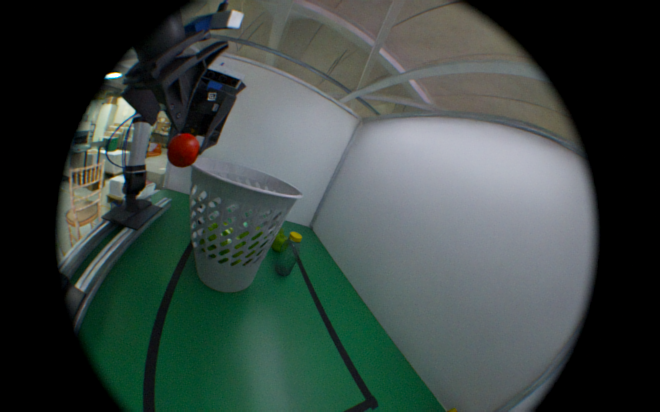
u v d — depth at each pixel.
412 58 0.859
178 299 0.250
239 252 0.321
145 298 0.185
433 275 0.406
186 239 0.425
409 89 1.280
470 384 0.185
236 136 0.677
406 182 0.557
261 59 1.600
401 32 0.560
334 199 0.971
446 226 0.402
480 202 0.315
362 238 0.703
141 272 0.219
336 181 1.000
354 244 0.738
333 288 0.609
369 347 0.395
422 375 0.314
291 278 0.551
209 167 0.331
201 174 0.207
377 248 0.619
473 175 0.335
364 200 0.743
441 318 0.345
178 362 0.142
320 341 0.360
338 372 0.288
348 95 0.652
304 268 0.647
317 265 0.716
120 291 0.138
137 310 0.150
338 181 0.980
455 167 0.389
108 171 0.957
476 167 0.325
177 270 0.310
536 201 0.162
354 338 0.411
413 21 0.363
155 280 0.238
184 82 0.070
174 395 0.085
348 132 0.908
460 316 0.301
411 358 0.370
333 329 0.416
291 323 0.377
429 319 0.375
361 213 0.743
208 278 0.322
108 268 0.131
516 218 0.217
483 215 0.304
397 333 0.446
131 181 0.220
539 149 0.125
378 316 0.531
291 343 0.320
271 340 0.304
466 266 0.327
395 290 0.505
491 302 0.240
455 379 0.228
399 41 0.694
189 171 0.643
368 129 0.826
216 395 0.135
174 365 0.131
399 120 0.624
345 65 1.460
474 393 0.158
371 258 0.634
